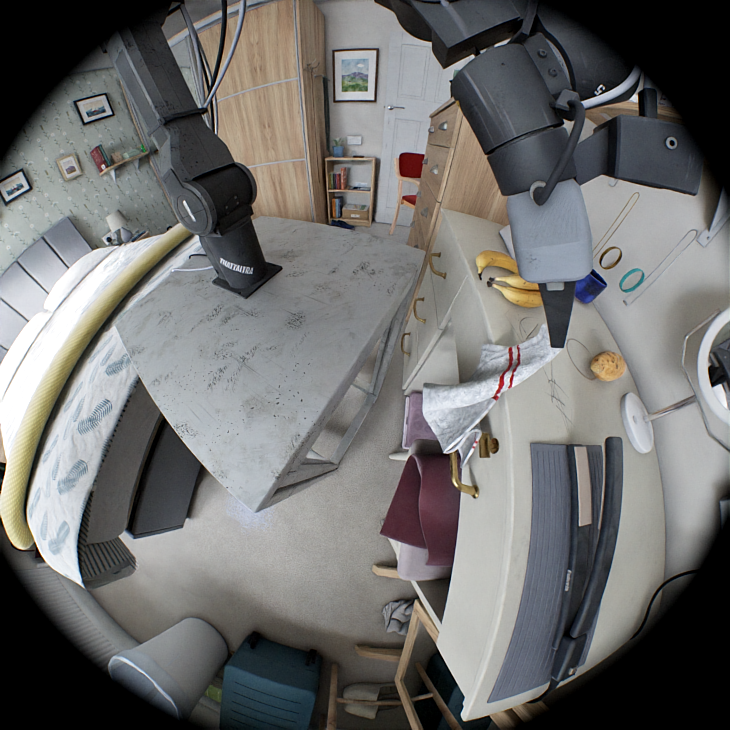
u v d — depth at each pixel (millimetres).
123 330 211
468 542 189
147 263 506
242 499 121
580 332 267
